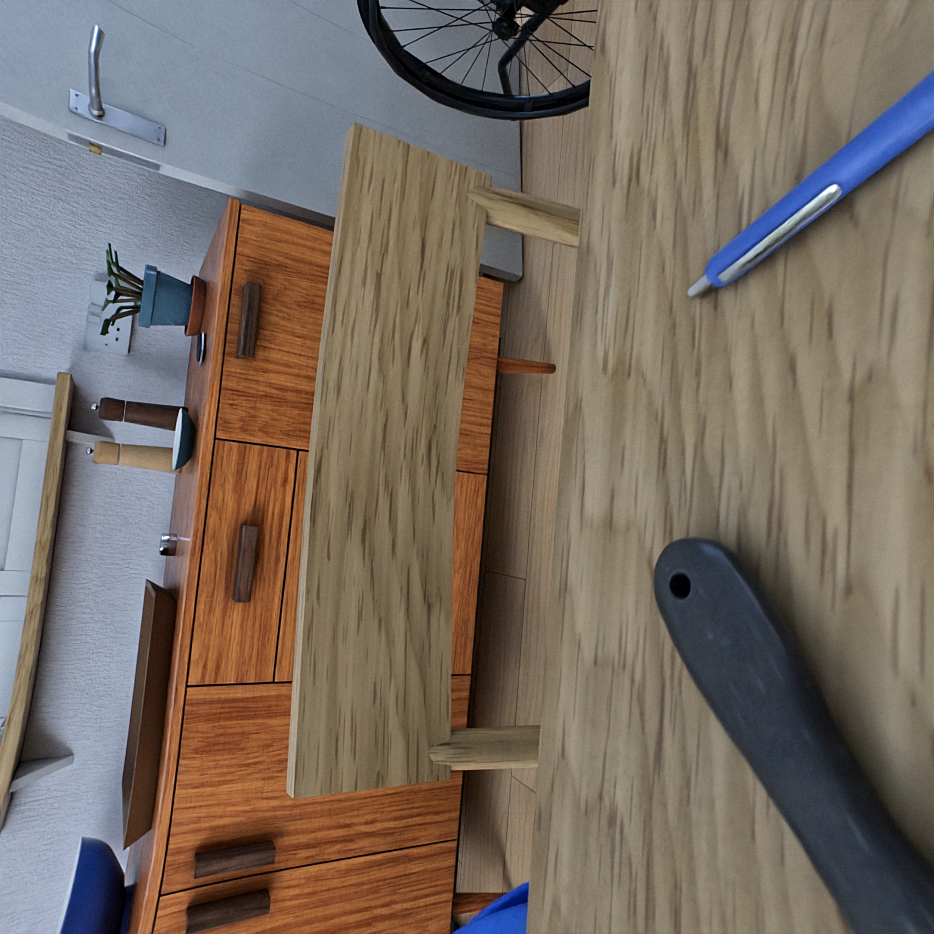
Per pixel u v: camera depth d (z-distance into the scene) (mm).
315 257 1208
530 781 1462
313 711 388
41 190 1388
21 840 1361
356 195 418
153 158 1289
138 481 1463
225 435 1127
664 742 201
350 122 1533
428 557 444
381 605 421
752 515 182
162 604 1137
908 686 144
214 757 1110
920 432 147
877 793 148
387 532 432
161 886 1073
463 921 1643
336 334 419
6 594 1354
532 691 1490
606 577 231
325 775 385
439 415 457
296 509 1183
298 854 1176
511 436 1684
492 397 1389
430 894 1299
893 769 146
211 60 1390
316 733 387
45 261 1386
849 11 178
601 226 256
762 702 155
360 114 1551
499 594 1654
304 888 1180
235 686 1128
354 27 1590
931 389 146
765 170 191
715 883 181
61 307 1398
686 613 177
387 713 410
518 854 1473
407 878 1276
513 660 1569
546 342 1591
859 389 160
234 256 1151
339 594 409
